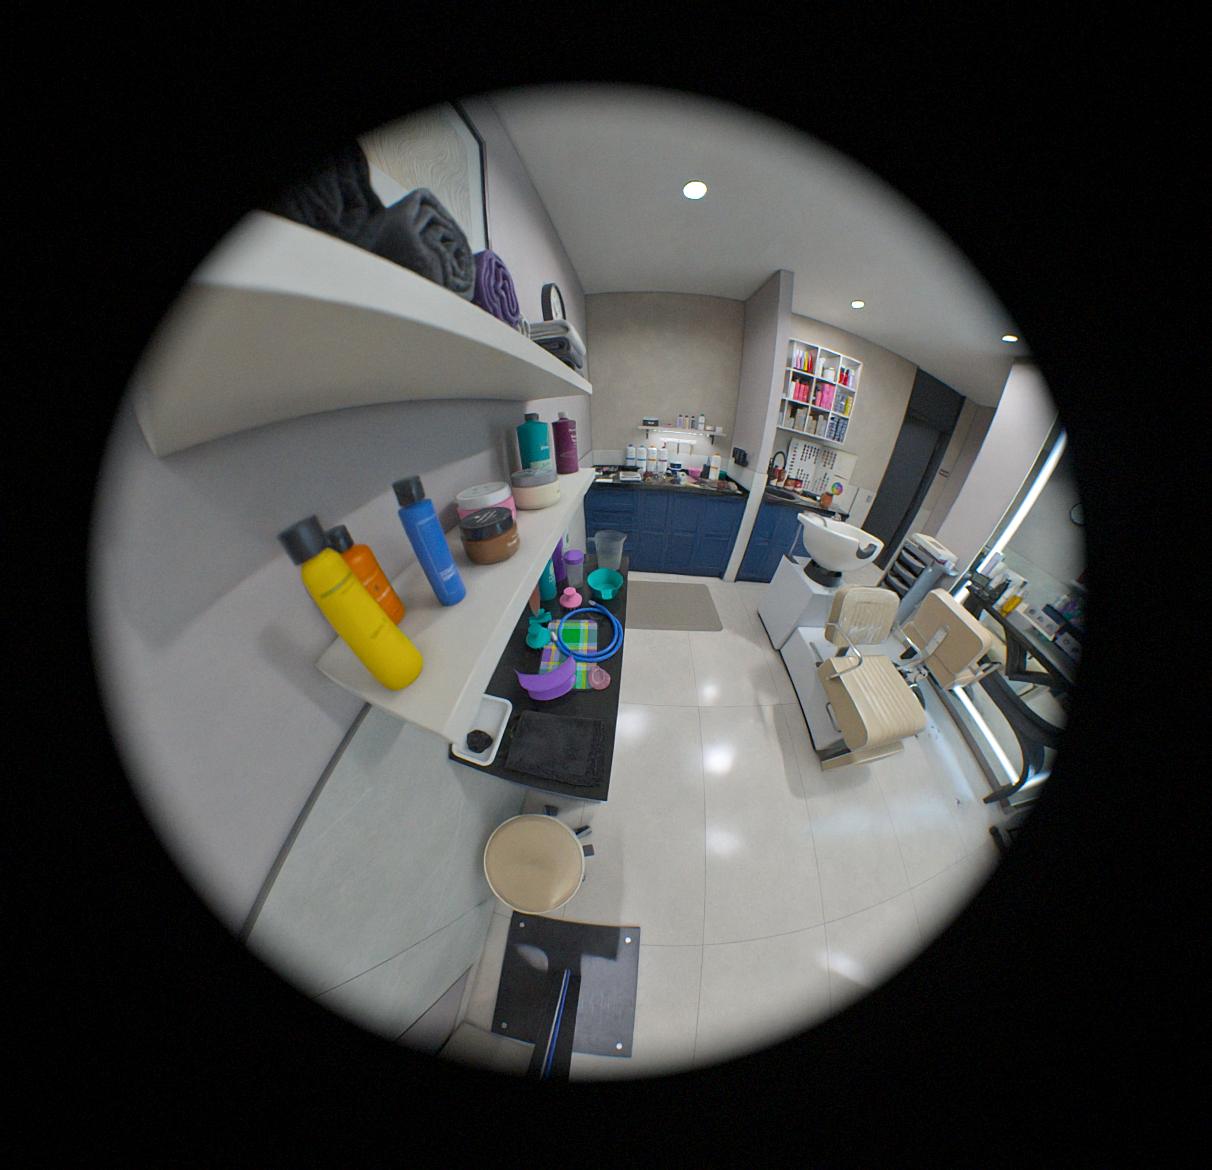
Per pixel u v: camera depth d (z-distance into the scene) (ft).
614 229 1.801
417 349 0.409
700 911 1.423
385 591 0.773
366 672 0.644
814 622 4.024
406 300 0.233
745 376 4.553
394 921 0.491
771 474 5.728
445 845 1.175
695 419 5.952
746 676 4.437
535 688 1.779
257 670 0.407
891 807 1.512
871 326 2.148
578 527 5.965
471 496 1.325
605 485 5.907
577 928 1.392
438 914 0.811
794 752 2.961
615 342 4.947
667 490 5.749
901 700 1.858
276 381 0.215
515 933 1.291
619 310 4.321
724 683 4.394
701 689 4.364
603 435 6.803
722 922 1.233
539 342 1.393
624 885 1.868
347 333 0.215
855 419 4.299
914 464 4.642
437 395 1.067
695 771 3.126
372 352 0.327
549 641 2.335
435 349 0.447
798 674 3.856
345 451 0.711
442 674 0.665
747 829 2.202
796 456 5.633
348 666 0.655
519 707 1.834
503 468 2.202
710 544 6.464
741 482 5.696
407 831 0.893
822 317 2.813
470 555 1.129
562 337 1.368
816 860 1.480
